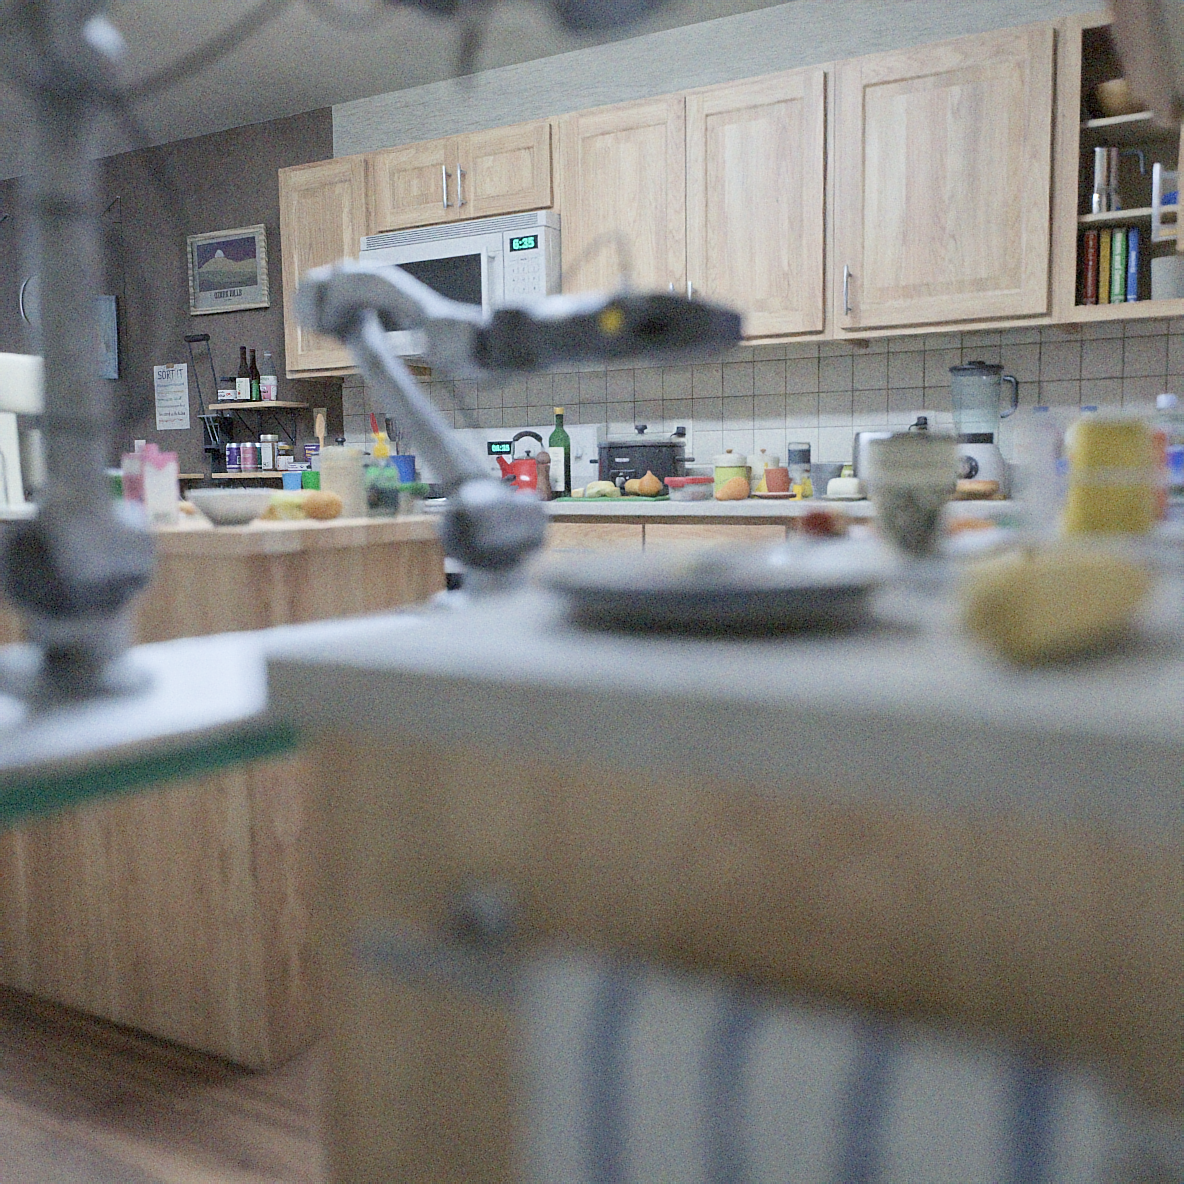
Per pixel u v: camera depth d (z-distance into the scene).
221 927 1.936
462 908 0.505
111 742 0.699
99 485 0.817
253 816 1.873
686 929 0.461
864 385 3.513
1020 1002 0.398
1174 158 3.040
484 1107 0.522
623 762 0.468
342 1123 0.568
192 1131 1.745
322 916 0.561
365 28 3.672
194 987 1.985
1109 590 0.511
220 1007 1.957
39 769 0.664
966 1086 0.349
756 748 0.438
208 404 4.913
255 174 4.657
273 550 1.869
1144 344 3.124
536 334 1.086
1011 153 2.947
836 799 0.425
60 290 0.789
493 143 3.707
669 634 0.580
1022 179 2.944
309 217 4.119
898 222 3.101
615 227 3.521
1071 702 0.399
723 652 0.520
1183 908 0.370
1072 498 0.944
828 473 3.210
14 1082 1.895
